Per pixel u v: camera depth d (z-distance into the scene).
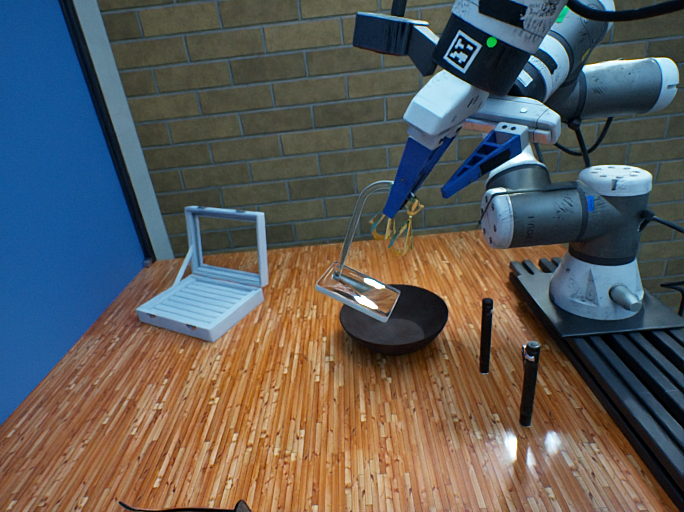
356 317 0.749
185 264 0.930
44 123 0.778
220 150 1.360
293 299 0.869
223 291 0.882
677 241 1.553
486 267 0.908
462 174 0.363
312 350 0.714
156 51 1.234
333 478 0.497
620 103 0.503
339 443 0.540
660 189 1.465
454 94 0.269
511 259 0.928
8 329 0.658
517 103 0.386
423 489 0.473
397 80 1.288
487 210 0.633
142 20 1.199
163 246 1.437
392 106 1.320
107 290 0.922
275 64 1.258
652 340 0.610
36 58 0.773
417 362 0.661
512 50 0.268
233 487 0.499
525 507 0.444
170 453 0.552
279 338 0.754
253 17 1.205
